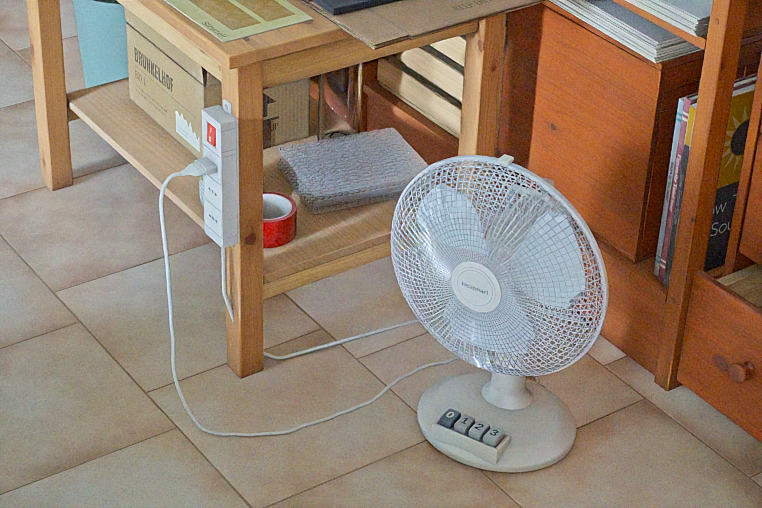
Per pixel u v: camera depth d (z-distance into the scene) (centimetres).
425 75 302.5
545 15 267.9
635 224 264.3
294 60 244.2
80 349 272.2
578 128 269.2
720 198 259.2
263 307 284.0
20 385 263.6
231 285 259.2
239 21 240.2
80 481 244.9
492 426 252.0
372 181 285.7
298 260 264.2
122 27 322.7
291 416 259.4
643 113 255.0
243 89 239.5
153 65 294.8
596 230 273.0
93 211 308.1
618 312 274.0
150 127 299.0
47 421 256.3
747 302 239.9
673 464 252.9
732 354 244.2
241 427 256.8
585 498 245.6
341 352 273.9
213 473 247.5
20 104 341.9
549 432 252.3
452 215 238.1
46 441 252.3
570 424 255.8
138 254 296.4
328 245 268.2
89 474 246.3
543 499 245.1
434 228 234.3
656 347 268.3
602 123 263.8
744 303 239.7
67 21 375.7
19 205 309.0
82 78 352.6
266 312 282.8
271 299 286.1
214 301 285.0
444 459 252.0
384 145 319.7
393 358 273.0
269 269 261.8
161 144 294.0
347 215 276.1
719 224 262.2
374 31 237.6
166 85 292.5
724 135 244.5
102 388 263.7
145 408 259.8
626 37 252.7
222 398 262.6
